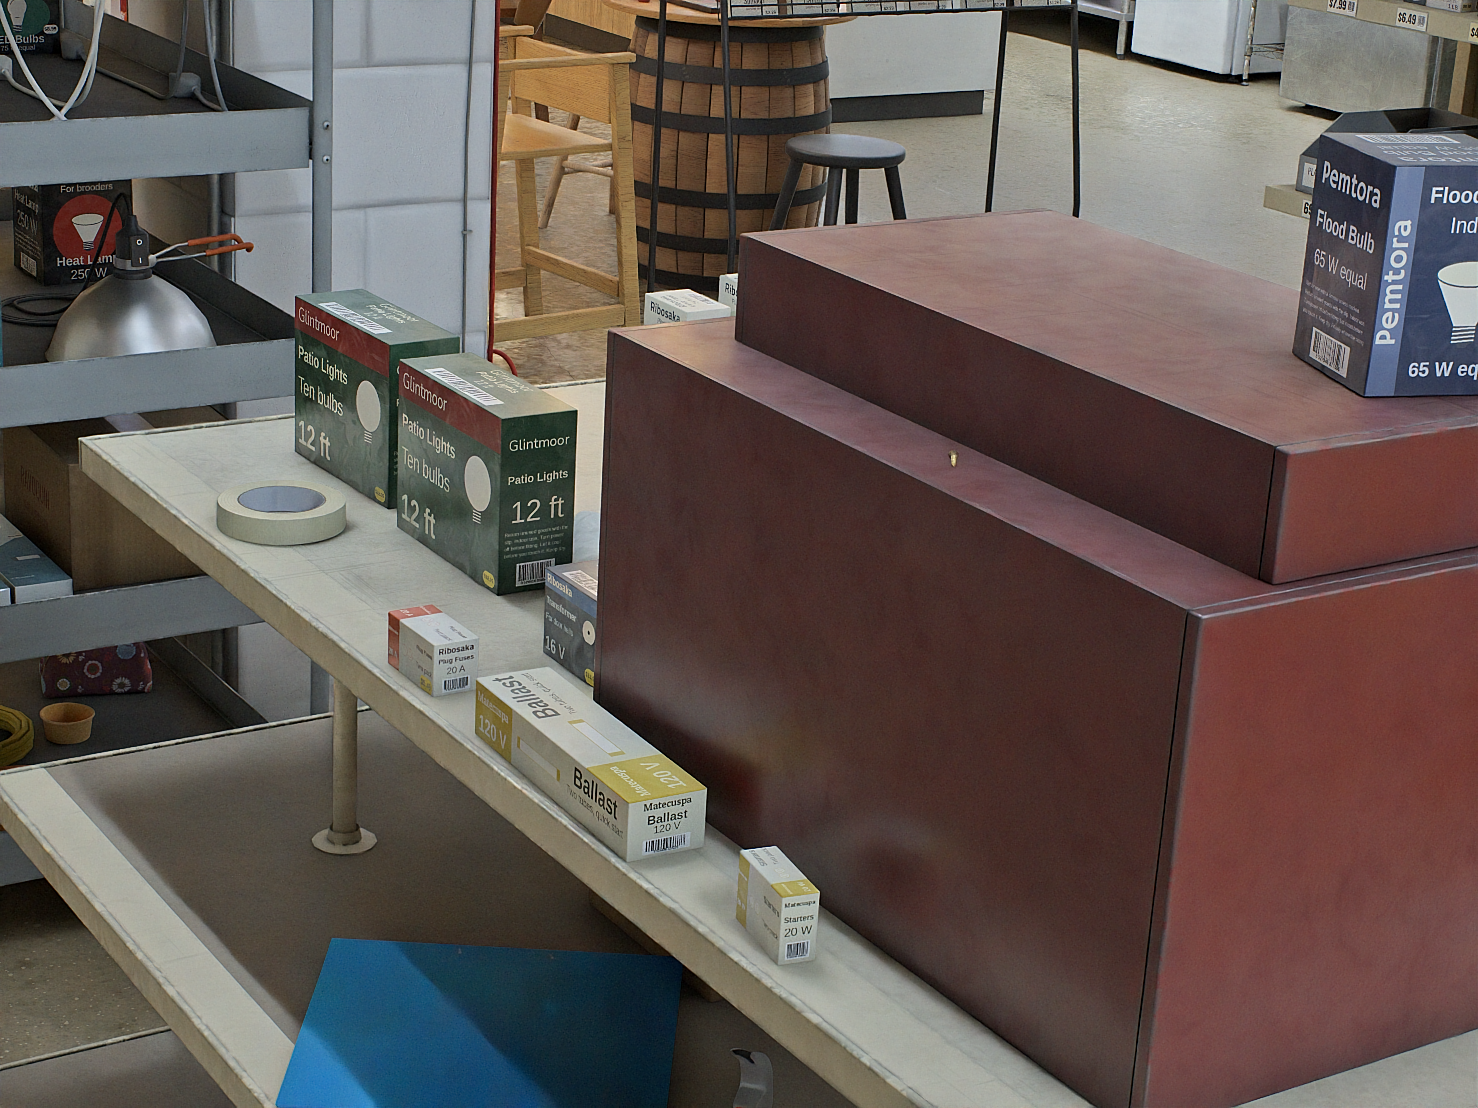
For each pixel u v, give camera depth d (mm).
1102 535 1569
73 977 3396
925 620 1665
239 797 2746
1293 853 1549
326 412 2615
